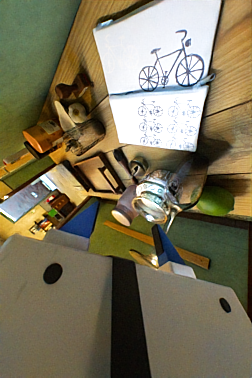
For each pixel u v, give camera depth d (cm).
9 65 22.5
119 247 176.0
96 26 19.4
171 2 13.9
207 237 129.2
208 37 14.2
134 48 18.4
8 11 15.6
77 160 58.8
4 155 75.1
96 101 30.1
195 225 145.5
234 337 6.1
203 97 17.0
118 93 24.7
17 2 15.3
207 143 22.3
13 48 20.1
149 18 15.6
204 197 24.5
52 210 573.3
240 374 5.1
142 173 33.9
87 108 33.3
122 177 46.0
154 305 5.4
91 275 5.0
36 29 19.5
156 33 16.2
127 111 25.4
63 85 24.9
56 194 603.6
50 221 559.3
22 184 219.0
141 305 5.1
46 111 46.0
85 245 7.6
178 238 143.7
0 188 201.1
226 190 24.0
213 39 14.2
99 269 5.4
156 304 5.4
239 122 18.1
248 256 102.0
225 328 6.2
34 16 17.8
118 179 47.0
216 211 23.6
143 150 31.8
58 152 65.9
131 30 17.2
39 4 16.8
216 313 6.5
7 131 47.1
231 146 20.6
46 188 735.5
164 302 5.7
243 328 6.7
